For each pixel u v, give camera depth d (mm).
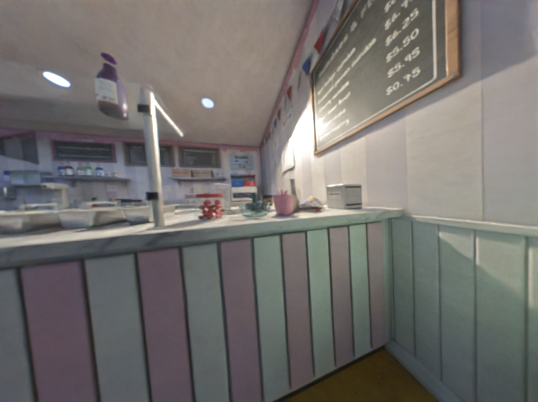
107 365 276
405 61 450
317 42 849
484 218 333
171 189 2373
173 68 1220
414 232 462
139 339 292
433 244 419
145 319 294
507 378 316
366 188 623
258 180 2835
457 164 367
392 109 490
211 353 336
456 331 386
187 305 319
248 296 361
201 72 1271
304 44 1016
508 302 308
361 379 489
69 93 1386
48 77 1219
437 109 394
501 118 303
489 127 318
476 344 355
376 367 521
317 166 970
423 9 402
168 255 305
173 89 1420
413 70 433
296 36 1055
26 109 1538
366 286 490
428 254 432
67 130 1926
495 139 312
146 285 294
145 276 293
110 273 276
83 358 265
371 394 452
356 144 656
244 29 993
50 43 996
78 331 263
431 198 420
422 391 454
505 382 318
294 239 400
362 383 479
